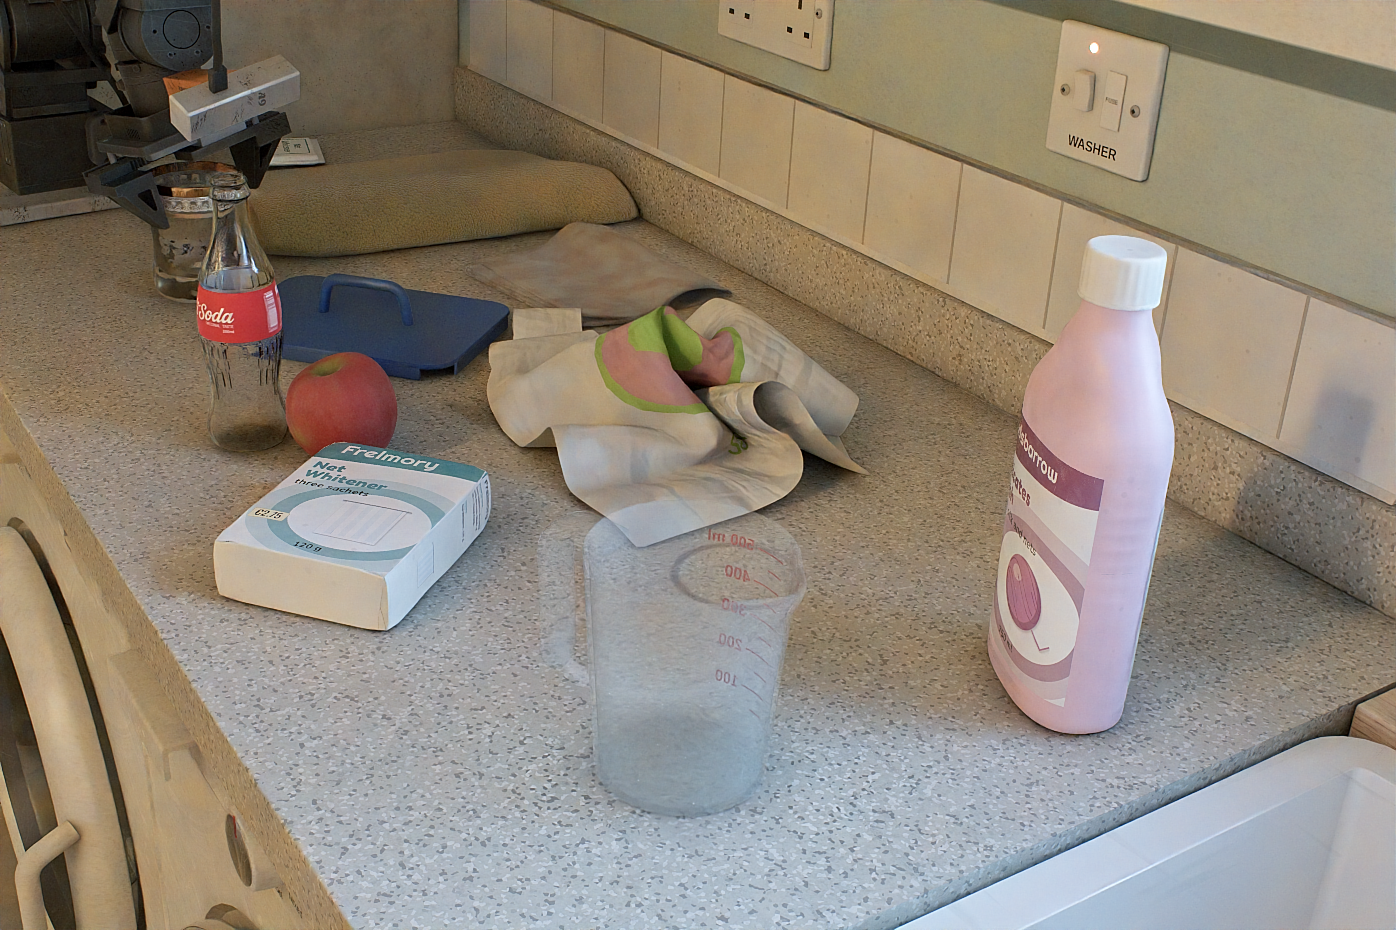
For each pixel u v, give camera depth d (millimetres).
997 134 1132
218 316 993
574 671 832
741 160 1386
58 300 1262
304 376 1006
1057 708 793
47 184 1461
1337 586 947
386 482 928
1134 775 775
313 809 722
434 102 1816
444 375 1166
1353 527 929
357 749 763
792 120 1315
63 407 1086
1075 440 744
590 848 708
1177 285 1017
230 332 996
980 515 1011
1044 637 786
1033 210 1109
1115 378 736
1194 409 1021
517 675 826
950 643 874
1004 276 1146
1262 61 938
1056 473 758
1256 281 966
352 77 1751
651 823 725
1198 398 1021
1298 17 911
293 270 1349
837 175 1281
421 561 876
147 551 919
